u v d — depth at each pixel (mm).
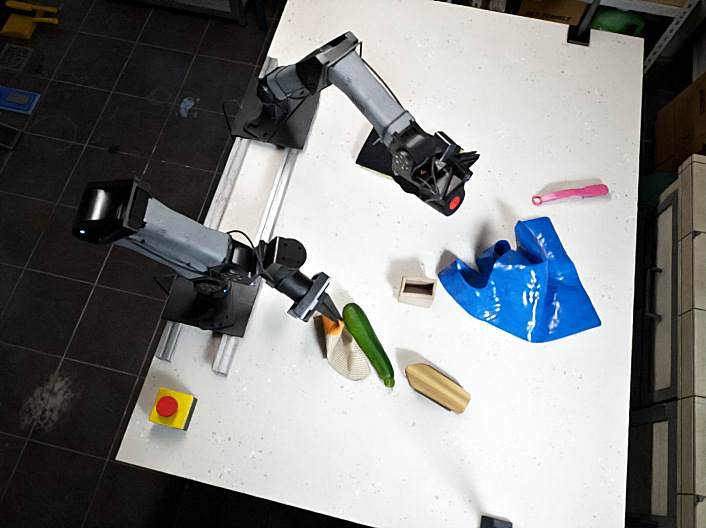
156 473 1877
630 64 1495
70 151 2365
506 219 1312
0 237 2208
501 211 1320
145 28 2631
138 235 890
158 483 1865
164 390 1100
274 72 1211
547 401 1151
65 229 2224
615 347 1196
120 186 860
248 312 1182
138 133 2403
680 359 1233
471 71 1481
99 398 1971
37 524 1814
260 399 1148
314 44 1513
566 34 1534
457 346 1194
